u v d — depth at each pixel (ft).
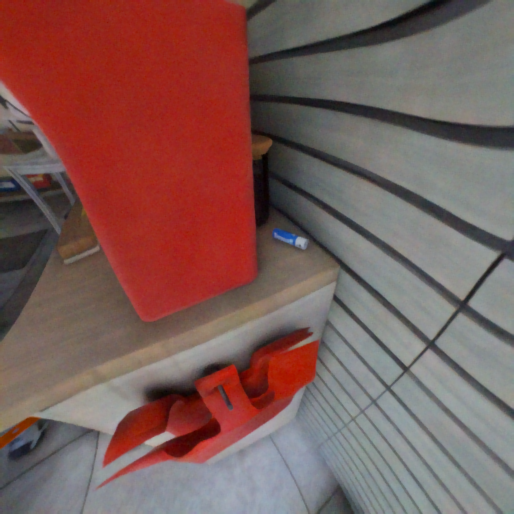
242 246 0.739
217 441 0.825
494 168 0.380
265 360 0.918
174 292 0.698
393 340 0.804
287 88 0.851
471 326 0.509
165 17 0.334
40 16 0.286
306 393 1.886
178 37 0.355
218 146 0.533
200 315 0.748
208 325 0.724
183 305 0.744
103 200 0.439
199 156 0.524
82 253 0.965
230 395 0.856
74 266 0.927
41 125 0.329
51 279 0.857
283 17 0.705
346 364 1.160
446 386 0.620
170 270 0.648
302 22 0.645
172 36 0.350
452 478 0.718
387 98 0.520
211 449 0.882
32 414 0.540
